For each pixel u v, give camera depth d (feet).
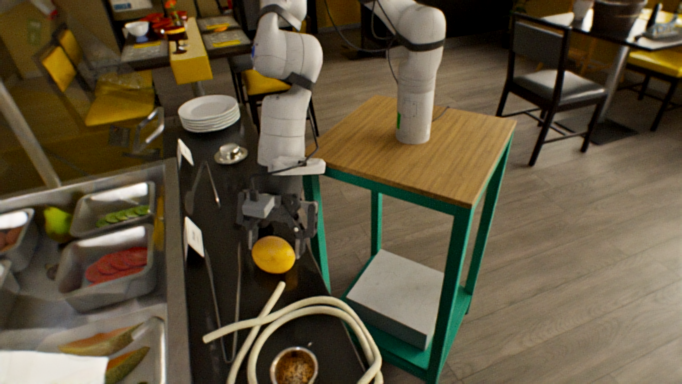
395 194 2.965
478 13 14.602
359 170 3.039
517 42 7.685
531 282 5.660
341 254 6.324
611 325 5.019
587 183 7.543
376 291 4.660
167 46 8.113
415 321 4.294
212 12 15.947
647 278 5.602
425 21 2.716
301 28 8.401
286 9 1.843
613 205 6.967
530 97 7.878
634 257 5.941
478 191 2.741
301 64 1.845
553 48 6.880
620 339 4.852
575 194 7.282
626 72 11.642
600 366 4.586
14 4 1.861
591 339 4.876
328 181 8.049
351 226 6.870
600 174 7.765
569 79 7.980
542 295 5.463
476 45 15.222
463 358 4.767
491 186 3.981
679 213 6.700
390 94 11.630
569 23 8.019
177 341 1.833
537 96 7.750
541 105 7.651
